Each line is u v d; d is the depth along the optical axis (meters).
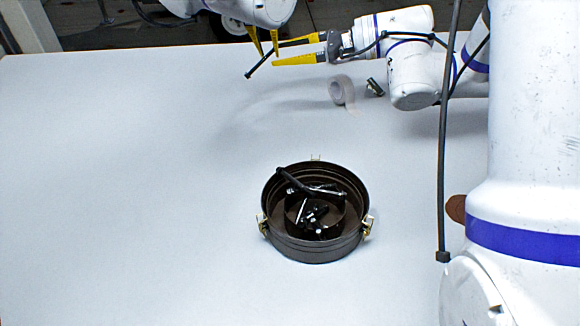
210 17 2.776
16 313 0.666
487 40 0.689
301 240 0.674
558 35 0.308
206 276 0.711
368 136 0.996
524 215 0.318
